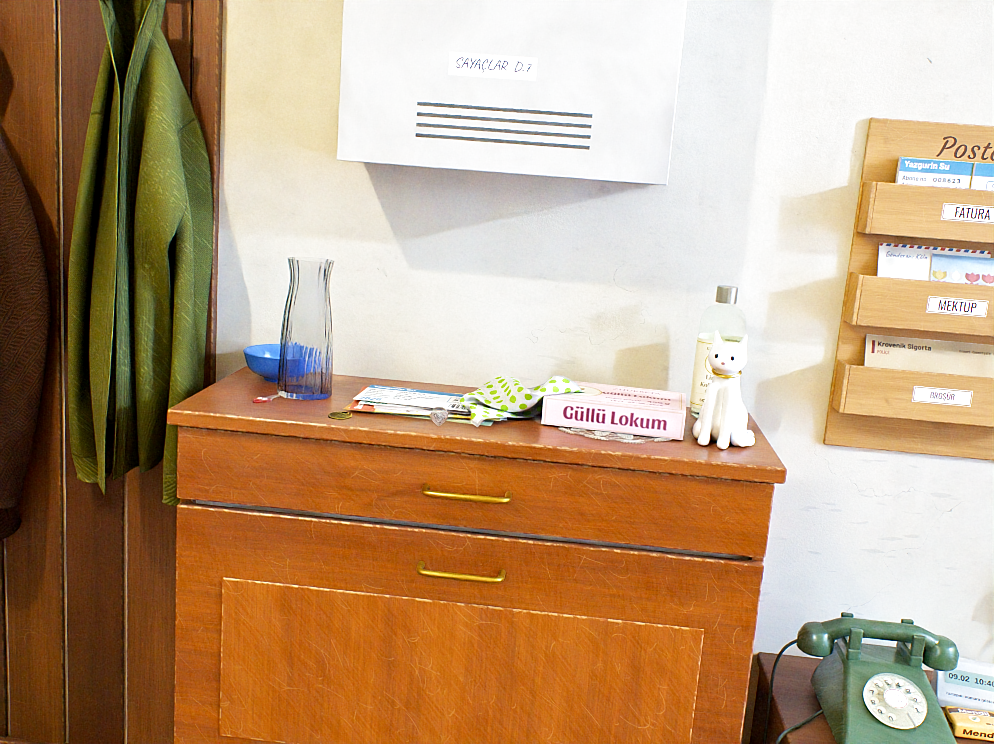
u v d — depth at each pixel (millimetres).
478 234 1603
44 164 1632
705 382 1513
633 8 1359
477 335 1635
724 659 1378
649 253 1585
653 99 1380
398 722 1437
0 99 1617
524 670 1404
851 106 1517
